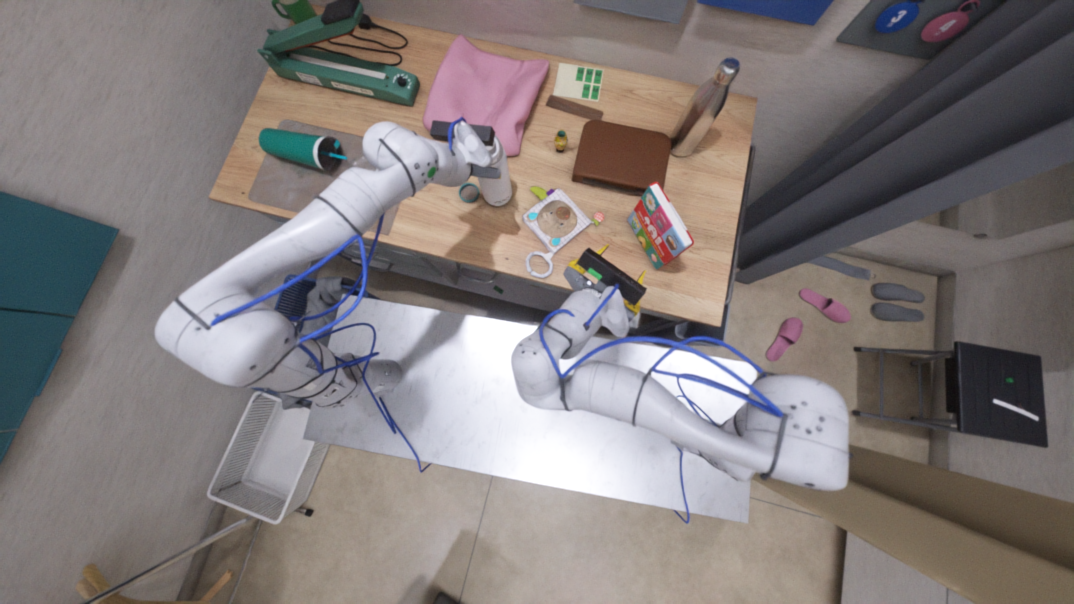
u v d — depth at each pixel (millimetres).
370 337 1101
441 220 1040
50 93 835
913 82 881
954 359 1326
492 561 1616
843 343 1781
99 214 974
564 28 1050
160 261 1149
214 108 1194
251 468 1695
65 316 930
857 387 1740
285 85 1135
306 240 442
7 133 789
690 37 979
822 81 1004
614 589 1588
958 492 758
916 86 880
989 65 707
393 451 1036
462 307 1842
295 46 1006
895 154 871
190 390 1360
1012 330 1494
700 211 1035
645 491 1007
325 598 1596
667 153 1019
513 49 1150
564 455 1028
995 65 702
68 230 895
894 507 808
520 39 1124
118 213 1014
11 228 804
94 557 1176
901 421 1557
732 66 778
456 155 638
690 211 1036
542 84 1124
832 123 1127
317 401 692
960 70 742
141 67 984
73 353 993
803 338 1789
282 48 1028
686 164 1064
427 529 1644
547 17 1030
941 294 1799
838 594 1573
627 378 457
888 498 826
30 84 803
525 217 1020
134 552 1303
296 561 1626
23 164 822
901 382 1742
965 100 711
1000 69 703
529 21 1057
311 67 1081
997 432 1260
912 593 1261
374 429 1049
